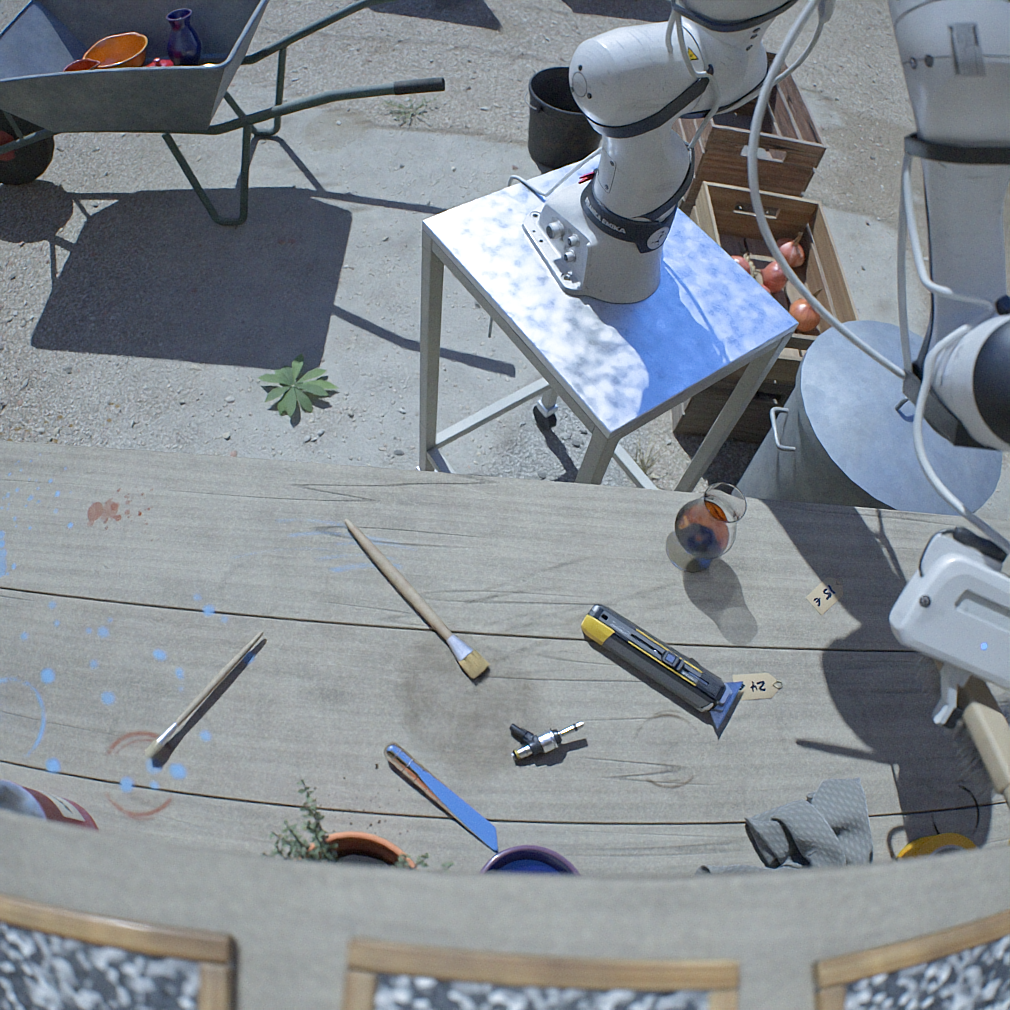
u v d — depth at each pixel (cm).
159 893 25.6
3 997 21.8
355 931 26.0
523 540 82.9
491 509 84.2
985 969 26.2
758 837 69.2
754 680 78.2
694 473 145.9
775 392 177.8
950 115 42.3
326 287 207.5
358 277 210.3
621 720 75.0
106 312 195.8
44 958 23.0
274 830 66.5
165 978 23.6
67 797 64.8
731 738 75.2
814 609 82.8
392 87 168.5
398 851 57.8
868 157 271.1
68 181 220.2
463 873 27.8
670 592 82.0
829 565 85.6
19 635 71.3
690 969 25.8
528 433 192.3
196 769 68.0
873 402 132.9
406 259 215.2
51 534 76.8
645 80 72.3
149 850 26.3
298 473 83.6
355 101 249.2
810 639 81.1
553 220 104.6
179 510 80.0
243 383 190.1
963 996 25.6
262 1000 24.3
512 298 103.1
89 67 175.8
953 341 48.6
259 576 77.7
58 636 71.9
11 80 154.9
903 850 70.4
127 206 216.4
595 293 104.1
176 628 74.1
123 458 82.0
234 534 79.5
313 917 26.1
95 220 212.5
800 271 192.9
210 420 184.2
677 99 75.4
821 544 86.8
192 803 66.5
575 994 25.2
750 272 181.2
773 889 28.2
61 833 26.0
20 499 78.2
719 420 131.3
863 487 127.3
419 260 215.5
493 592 79.8
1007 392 41.9
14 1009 21.6
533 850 66.1
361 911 26.4
